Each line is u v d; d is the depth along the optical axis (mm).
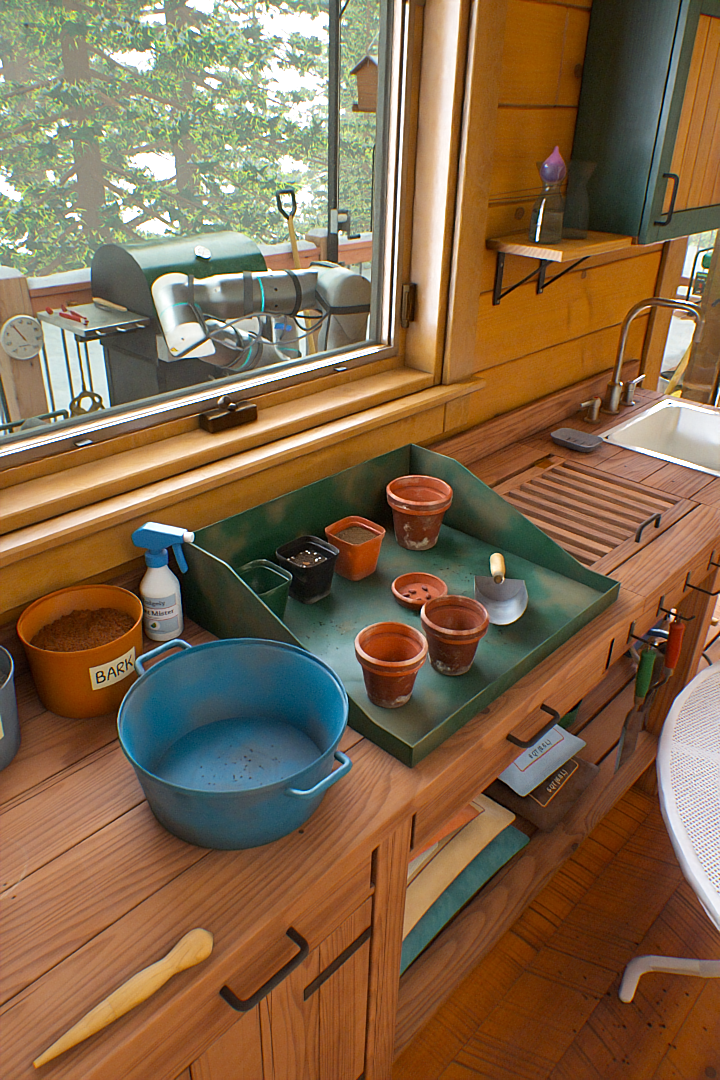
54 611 1197
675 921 1885
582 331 2211
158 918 866
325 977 1079
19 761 1061
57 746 1087
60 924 856
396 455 1639
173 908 877
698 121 1821
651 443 2370
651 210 1787
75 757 1070
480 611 1241
